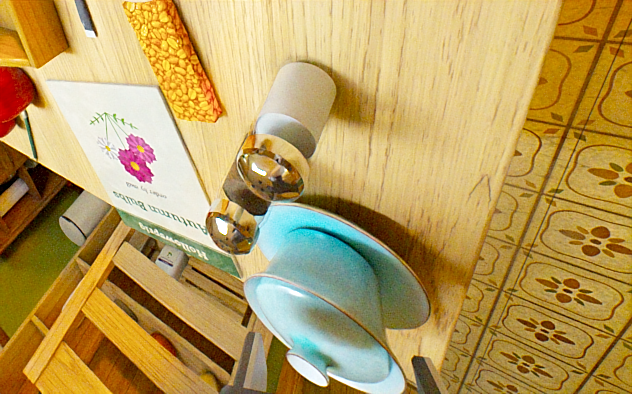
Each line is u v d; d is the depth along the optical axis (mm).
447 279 230
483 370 1240
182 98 279
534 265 952
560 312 972
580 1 659
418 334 271
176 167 354
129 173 425
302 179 155
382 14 176
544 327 1022
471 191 192
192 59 259
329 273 223
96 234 2095
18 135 632
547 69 736
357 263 233
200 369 1546
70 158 533
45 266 2271
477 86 166
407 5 167
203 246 402
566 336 995
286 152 158
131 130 371
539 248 922
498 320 1103
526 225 913
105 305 751
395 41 178
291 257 241
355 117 212
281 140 163
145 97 326
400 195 220
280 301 225
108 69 350
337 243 243
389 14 174
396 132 202
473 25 156
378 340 192
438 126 186
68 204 2668
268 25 217
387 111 199
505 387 1218
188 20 255
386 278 244
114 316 735
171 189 382
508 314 1072
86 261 2044
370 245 237
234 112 273
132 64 322
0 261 2367
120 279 2090
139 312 1691
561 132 774
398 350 294
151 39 267
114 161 433
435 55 170
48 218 2593
